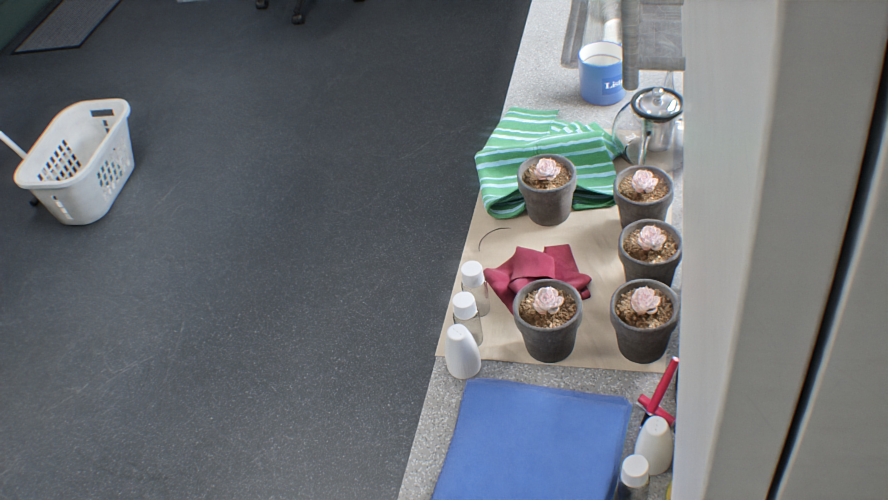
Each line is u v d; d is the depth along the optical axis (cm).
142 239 286.8
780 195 13.8
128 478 216.5
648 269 111.7
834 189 13.4
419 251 262.9
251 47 371.6
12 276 283.7
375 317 246.0
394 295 251.2
